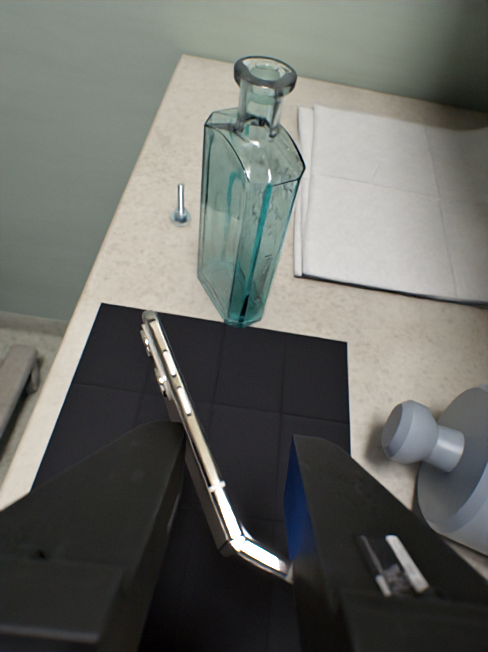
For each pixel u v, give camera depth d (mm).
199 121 510
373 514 101
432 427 252
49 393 300
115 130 714
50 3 568
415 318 384
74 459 278
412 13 536
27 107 695
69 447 282
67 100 678
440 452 253
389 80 605
